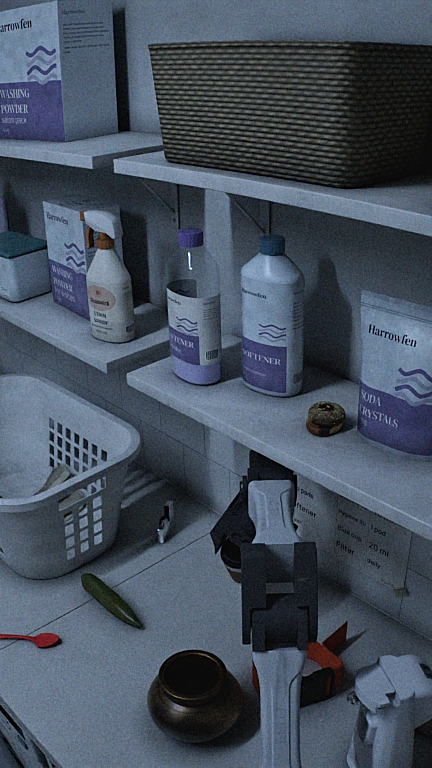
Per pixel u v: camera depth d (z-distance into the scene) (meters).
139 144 1.213
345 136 0.798
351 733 1.076
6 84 1.356
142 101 1.350
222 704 1.040
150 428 1.710
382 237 1.061
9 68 1.332
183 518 1.601
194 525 1.578
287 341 1.101
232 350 1.313
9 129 1.401
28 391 1.709
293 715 0.831
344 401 1.133
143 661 1.228
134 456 1.402
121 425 1.486
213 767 1.026
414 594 1.249
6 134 1.414
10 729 1.280
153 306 1.523
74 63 1.249
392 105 0.824
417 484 0.927
